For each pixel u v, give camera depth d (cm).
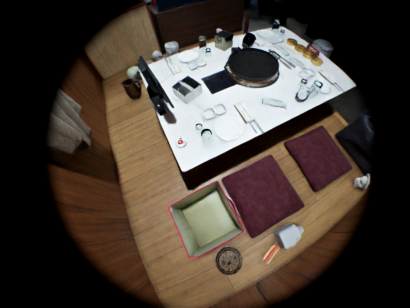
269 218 86.2
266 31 115.5
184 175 104.0
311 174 96.0
